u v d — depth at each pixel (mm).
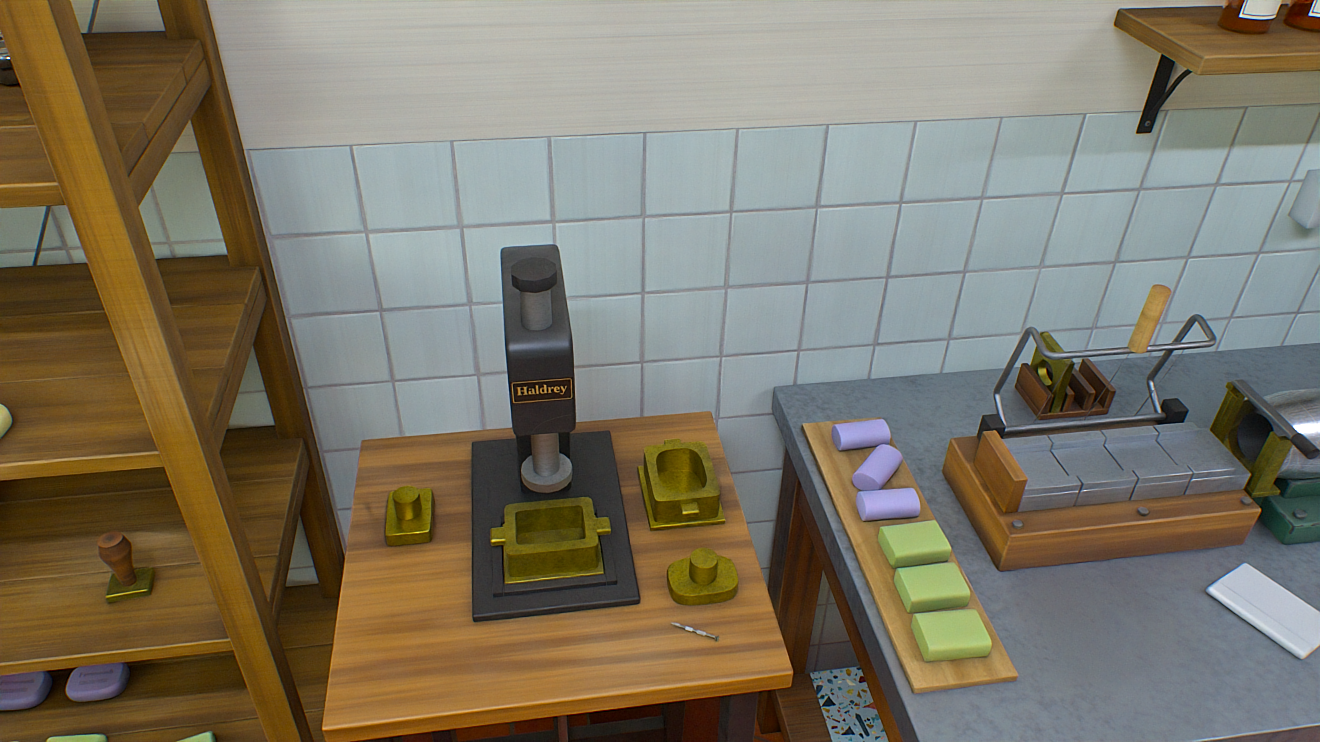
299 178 1299
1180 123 1459
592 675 1101
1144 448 1365
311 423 1538
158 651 1173
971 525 1373
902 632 1206
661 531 1283
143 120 933
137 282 882
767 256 1485
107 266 869
